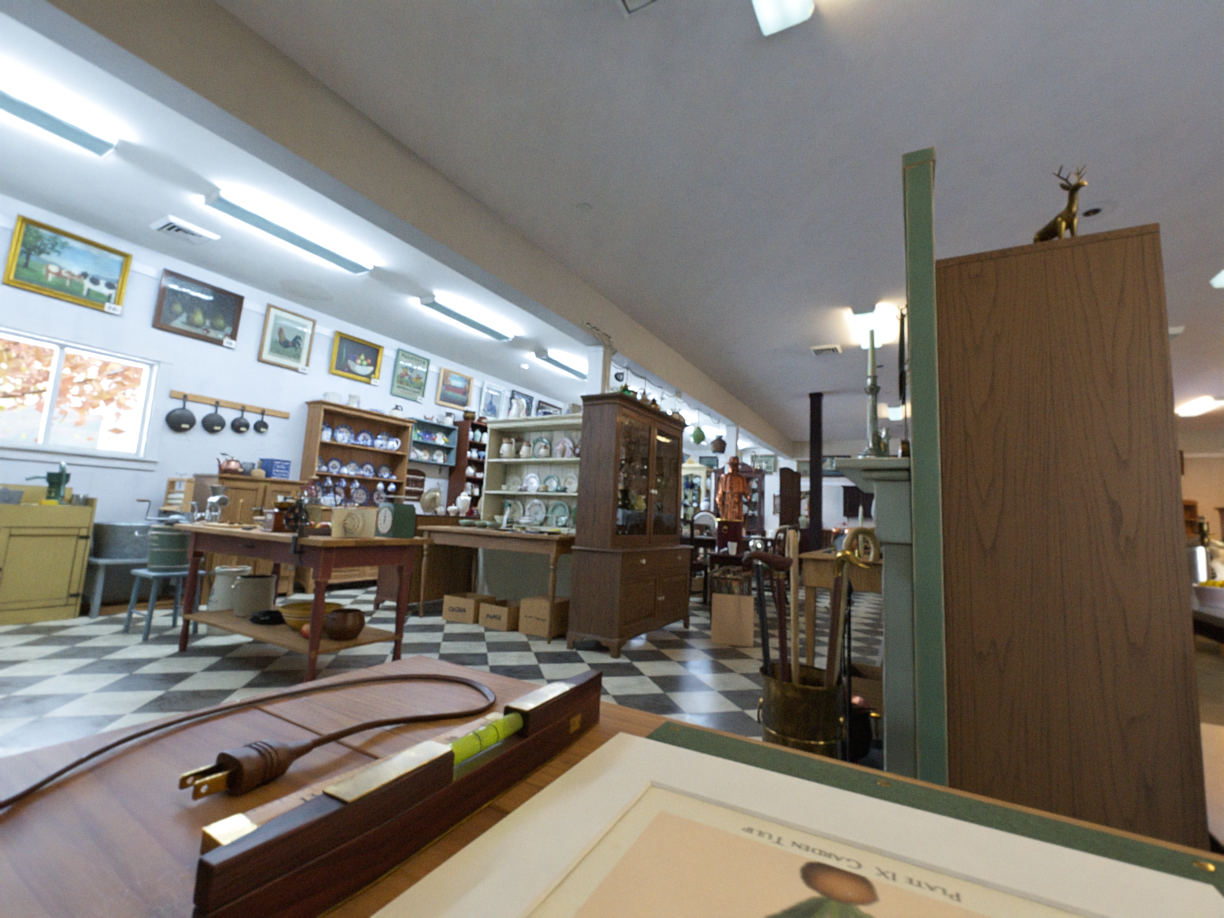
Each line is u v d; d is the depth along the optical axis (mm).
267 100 2708
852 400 9641
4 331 3950
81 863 185
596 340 5580
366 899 175
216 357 5092
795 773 275
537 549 3959
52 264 4096
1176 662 992
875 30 2491
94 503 3932
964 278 1248
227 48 2550
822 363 7570
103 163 3468
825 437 13691
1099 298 1119
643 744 284
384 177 3310
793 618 1532
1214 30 2401
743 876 184
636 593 3773
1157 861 213
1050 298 1161
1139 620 1024
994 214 3867
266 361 5453
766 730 1385
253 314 5387
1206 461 10503
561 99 3003
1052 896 178
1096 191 3554
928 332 1267
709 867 187
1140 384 1069
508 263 4325
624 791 234
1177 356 6565
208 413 5010
